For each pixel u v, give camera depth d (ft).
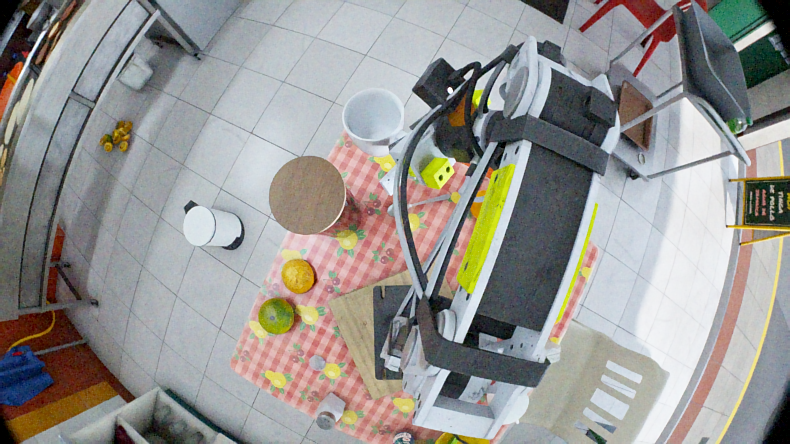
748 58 3.255
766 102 3.249
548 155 0.581
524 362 0.572
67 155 2.883
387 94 1.357
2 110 2.686
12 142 1.801
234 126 4.765
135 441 2.766
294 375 2.110
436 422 0.613
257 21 4.928
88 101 2.847
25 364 2.210
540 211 0.586
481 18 4.904
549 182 0.583
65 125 2.606
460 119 0.959
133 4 2.649
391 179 1.105
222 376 4.485
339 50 4.850
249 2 4.965
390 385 2.056
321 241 2.175
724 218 4.644
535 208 0.586
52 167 2.625
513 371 0.577
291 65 4.835
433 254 1.059
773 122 3.042
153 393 3.902
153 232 4.652
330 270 2.162
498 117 0.900
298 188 1.288
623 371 4.453
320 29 4.886
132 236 4.646
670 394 4.375
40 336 3.197
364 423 2.083
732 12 3.576
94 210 4.686
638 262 4.594
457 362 0.580
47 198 2.689
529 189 0.585
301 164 1.294
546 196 0.584
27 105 1.711
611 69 4.340
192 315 4.554
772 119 3.070
